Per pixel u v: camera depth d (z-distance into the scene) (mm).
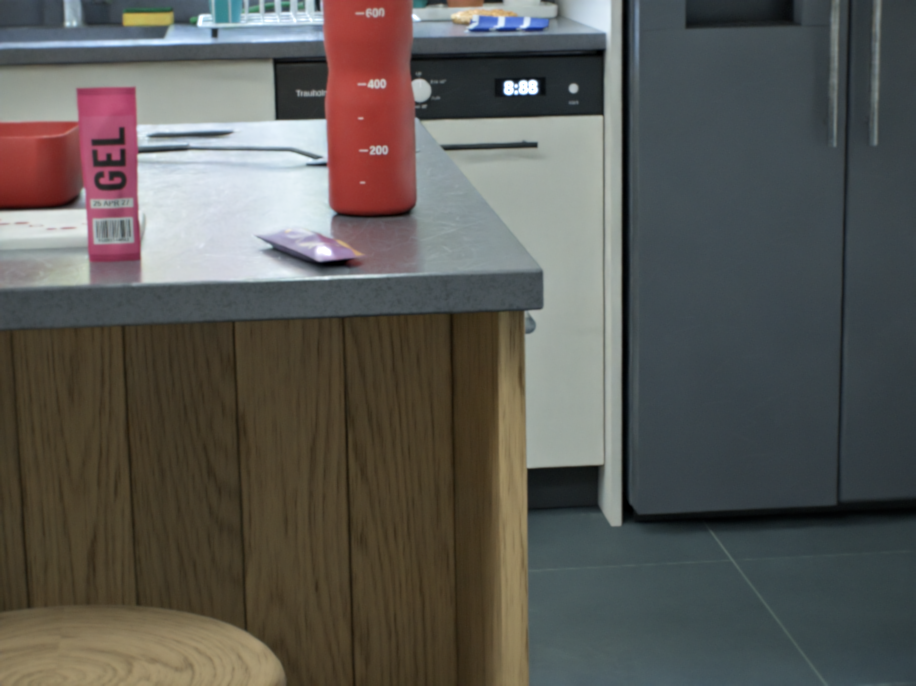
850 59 3696
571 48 3745
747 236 3742
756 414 3816
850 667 3187
